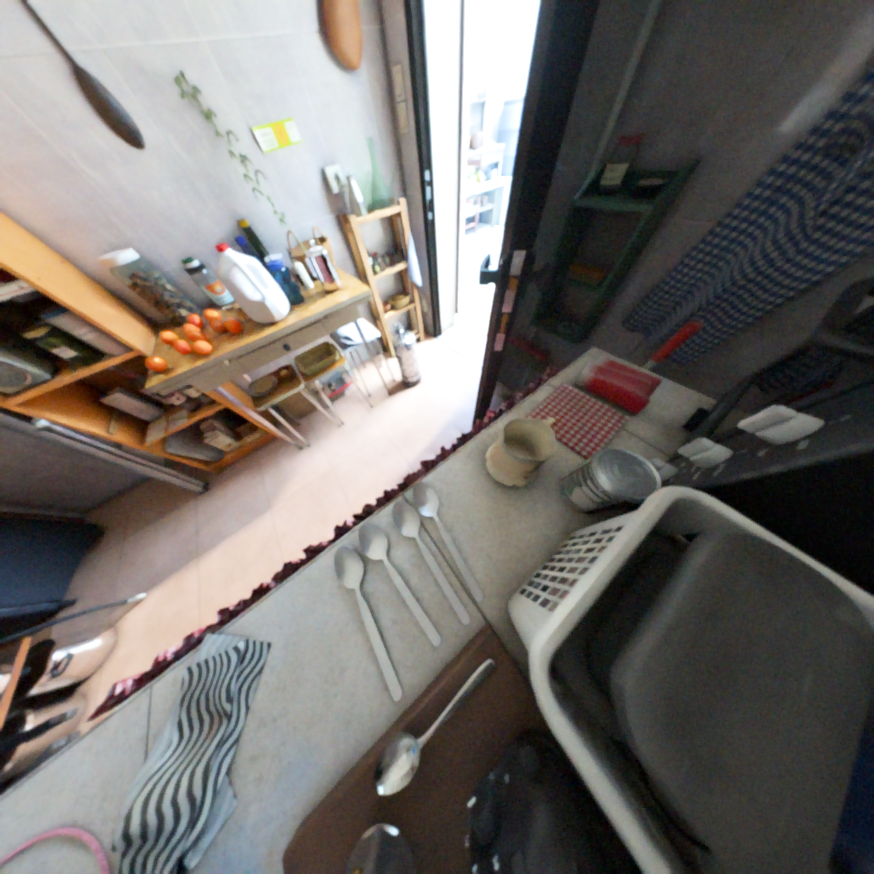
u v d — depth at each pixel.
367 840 0.149
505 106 2.680
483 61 2.456
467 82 0.987
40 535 1.060
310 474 1.323
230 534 1.173
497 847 0.121
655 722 0.081
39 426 0.799
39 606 0.977
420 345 1.935
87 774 0.201
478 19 2.228
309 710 0.206
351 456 1.359
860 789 0.090
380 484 1.228
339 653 0.227
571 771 0.147
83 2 0.568
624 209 0.536
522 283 0.397
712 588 0.100
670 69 0.456
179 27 0.651
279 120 0.857
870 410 0.117
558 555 0.225
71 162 0.685
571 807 0.119
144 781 0.187
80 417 0.903
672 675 0.087
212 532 1.192
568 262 0.782
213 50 0.700
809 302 0.478
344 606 0.249
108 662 0.922
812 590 0.096
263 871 0.163
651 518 0.134
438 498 0.306
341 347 1.242
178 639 0.937
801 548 0.145
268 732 0.202
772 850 0.066
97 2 0.576
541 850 0.108
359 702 0.205
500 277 0.411
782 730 0.078
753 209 0.447
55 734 0.775
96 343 0.774
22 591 0.956
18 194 0.670
